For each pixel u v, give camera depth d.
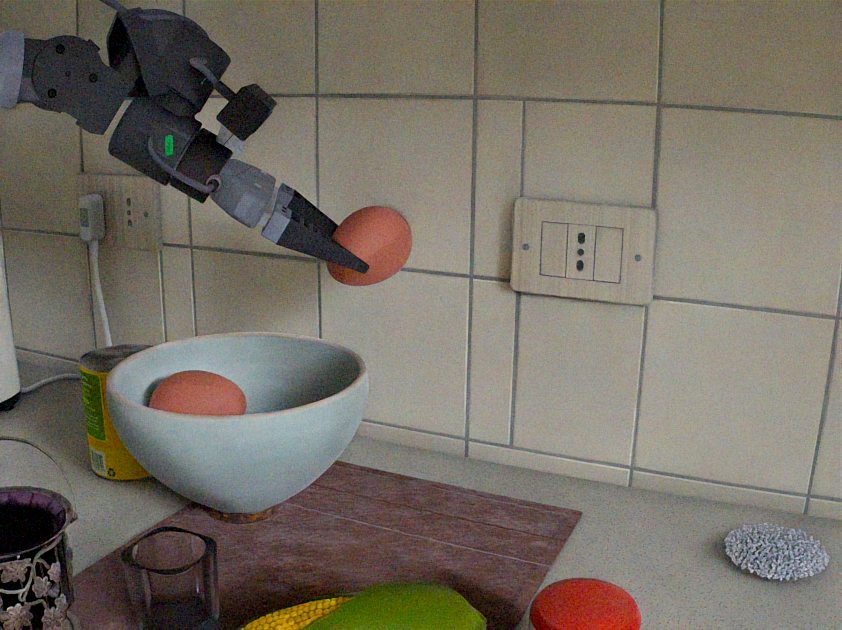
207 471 0.557
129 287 0.903
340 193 0.767
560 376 0.717
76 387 0.925
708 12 0.600
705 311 0.653
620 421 0.703
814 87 0.579
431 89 0.707
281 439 0.557
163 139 0.603
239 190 0.585
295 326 0.820
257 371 0.732
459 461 0.759
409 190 0.737
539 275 0.695
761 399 0.648
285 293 0.816
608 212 0.659
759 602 0.531
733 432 0.663
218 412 0.643
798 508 0.652
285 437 0.558
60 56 0.553
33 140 0.920
